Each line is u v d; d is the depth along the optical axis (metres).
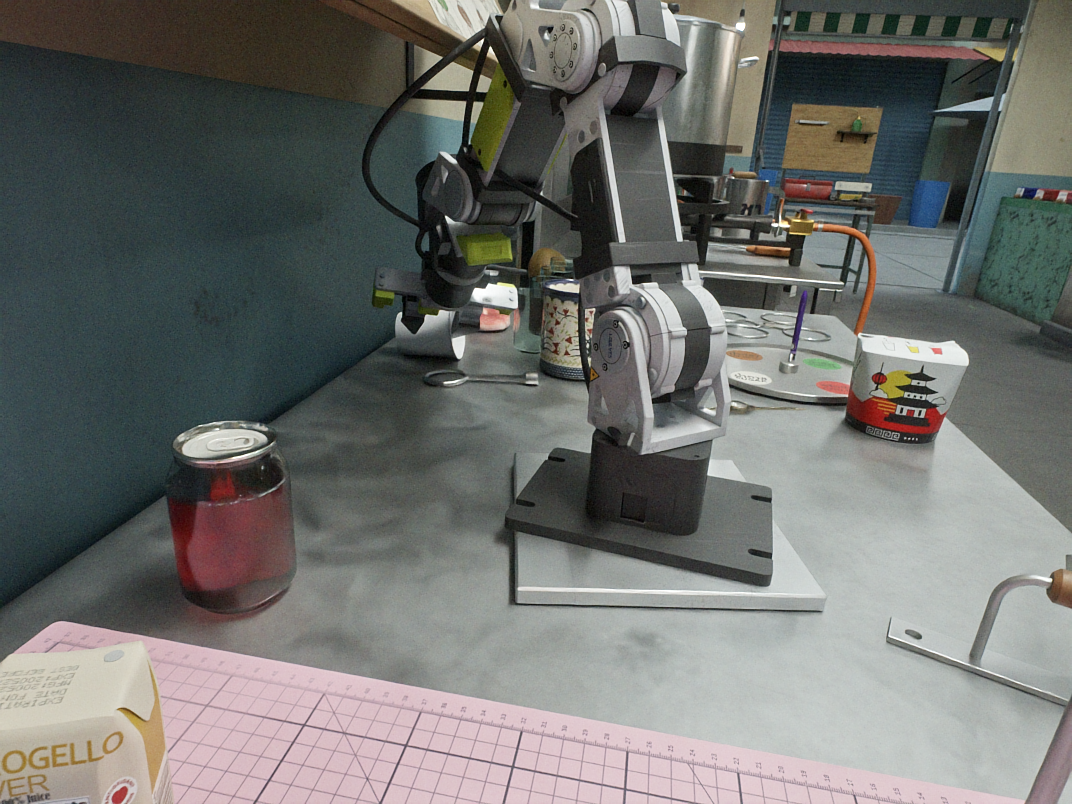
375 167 0.871
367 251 0.876
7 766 0.184
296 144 0.676
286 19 0.634
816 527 0.520
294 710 0.322
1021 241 5.573
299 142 0.681
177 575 0.418
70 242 0.425
